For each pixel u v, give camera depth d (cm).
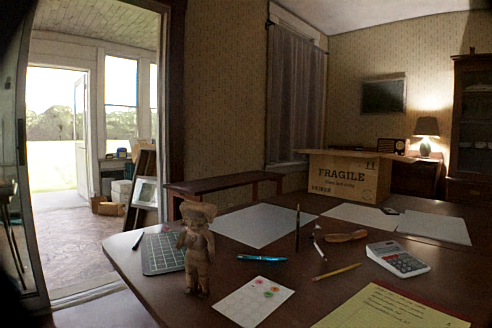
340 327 40.1
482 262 60.8
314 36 306.2
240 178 168.6
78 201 370.2
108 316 133.5
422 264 59.3
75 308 135.4
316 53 300.3
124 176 388.8
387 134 292.8
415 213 106.9
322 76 319.4
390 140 268.2
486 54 186.7
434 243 75.6
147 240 74.0
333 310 45.6
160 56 178.8
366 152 151.4
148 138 396.7
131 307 144.3
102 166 360.8
